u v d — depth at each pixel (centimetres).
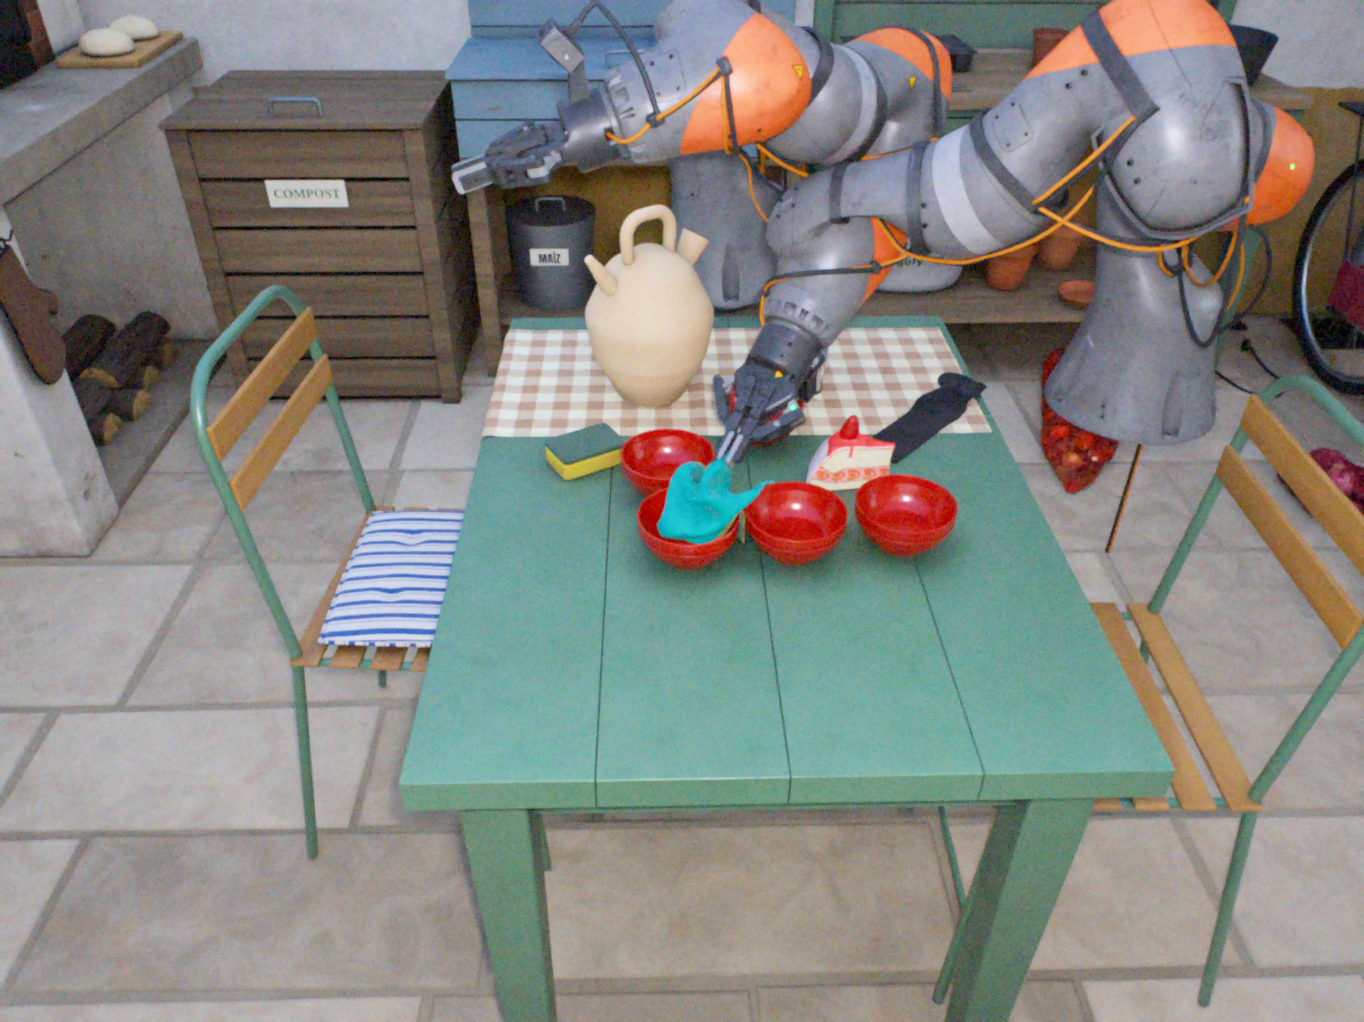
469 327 322.3
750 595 120.0
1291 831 184.1
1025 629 115.6
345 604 157.9
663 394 152.0
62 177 297.0
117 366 291.8
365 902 171.5
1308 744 200.5
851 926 168.8
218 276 278.3
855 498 125.8
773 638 114.2
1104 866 178.0
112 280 315.4
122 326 324.2
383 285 281.7
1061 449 274.3
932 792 100.5
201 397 130.6
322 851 179.4
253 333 288.9
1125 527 256.8
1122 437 146.9
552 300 311.8
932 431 149.0
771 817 186.1
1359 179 299.9
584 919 169.3
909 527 127.5
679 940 166.5
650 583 121.6
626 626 115.6
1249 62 262.8
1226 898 143.4
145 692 209.6
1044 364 311.7
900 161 114.2
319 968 162.1
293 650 151.4
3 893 172.5
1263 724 204.5
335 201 267.6
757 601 119.2
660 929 168.0
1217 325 111.2
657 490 130.3
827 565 124.5
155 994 159.0
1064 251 319.5
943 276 307.0
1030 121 102.8
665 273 142.8
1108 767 99.9
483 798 99.2
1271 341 339.6
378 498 264.6
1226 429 294.7
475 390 309.9
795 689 107.9
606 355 147.7
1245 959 164.8
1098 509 262.9
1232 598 235.3
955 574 123.3
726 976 161.9
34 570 240.4
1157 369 142.8
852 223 121.0
